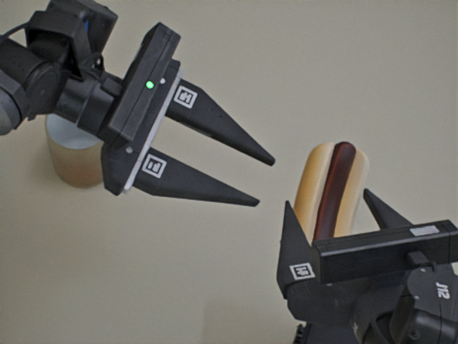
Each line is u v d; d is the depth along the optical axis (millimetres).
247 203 1022
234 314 1268
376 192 1357
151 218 1321
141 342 1245
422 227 898
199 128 1040
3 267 1279
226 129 1040
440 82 1443
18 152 1355
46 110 967
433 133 1404
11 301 1259
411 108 1420
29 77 910
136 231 1312
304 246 977
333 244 879
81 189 1335
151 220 1320
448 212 1349
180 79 1052
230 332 1257
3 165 1345
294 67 1441
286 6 1489
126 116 935
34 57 923
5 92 899
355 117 1409
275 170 1364
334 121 1404
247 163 1366
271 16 1479
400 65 1452
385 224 1006
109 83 949
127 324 1254
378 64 1451
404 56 1460
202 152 1370
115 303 1266
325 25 1477
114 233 1309
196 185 1004
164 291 1277
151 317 1260
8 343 1235
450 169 1379
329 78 1436
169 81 1031
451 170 1379
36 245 1295
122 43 1443
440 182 1369
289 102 1414
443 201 1356
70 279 1277
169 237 1311
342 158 1028
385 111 1416
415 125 1408
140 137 997
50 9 959
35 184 1335
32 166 1346
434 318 802
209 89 1416
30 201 1323
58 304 1261
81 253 1294
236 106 1406
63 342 1239
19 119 918
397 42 1470
